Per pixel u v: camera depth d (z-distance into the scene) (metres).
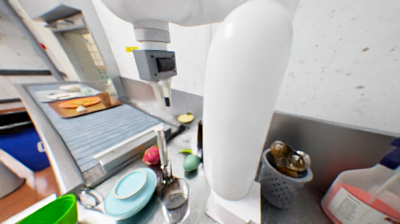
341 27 0.321
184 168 0.480
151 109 0.966
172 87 0.796
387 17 0.294
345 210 0.348
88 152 0.596
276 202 0.392
